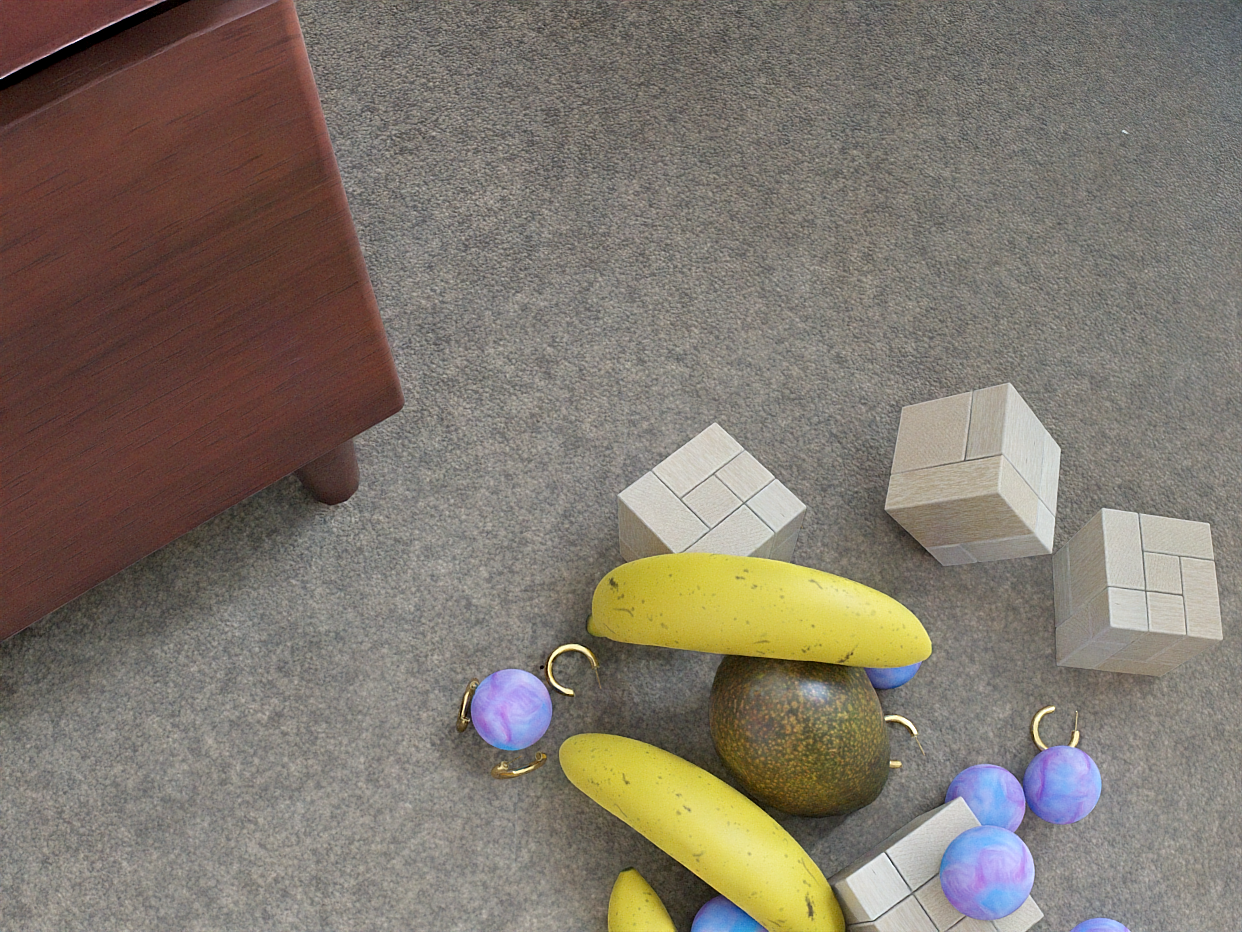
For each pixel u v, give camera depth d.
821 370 0.540
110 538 0.360
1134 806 0.425
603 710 0.449
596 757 0.399
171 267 0.281
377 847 0.417
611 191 0.601
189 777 0.429
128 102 0.231
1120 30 0.705
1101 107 0.657
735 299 0.563
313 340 0.348
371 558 0.483
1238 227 0.606
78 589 0.370
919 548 0.490
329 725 0.443
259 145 0.268
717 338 0.549
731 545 0.421
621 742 0.405
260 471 0.388
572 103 0.640
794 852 0.369
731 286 0.567
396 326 0.551
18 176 0.226
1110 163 0.629
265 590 0.474
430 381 0.533
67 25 0.197
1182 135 0.648
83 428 0.308
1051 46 0.688
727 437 0.450
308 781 0.430
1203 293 0.576
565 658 0.461
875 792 0.399
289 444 0.386
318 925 0.400
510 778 0.433
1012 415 0.434
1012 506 0.419
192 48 0.231
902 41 0.682
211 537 0.487
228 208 0.278
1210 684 0.454
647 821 0.374
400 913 0.404
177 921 0.397
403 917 0.403
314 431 0.390
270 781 0.430
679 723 0.447
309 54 0.665
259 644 0.461
